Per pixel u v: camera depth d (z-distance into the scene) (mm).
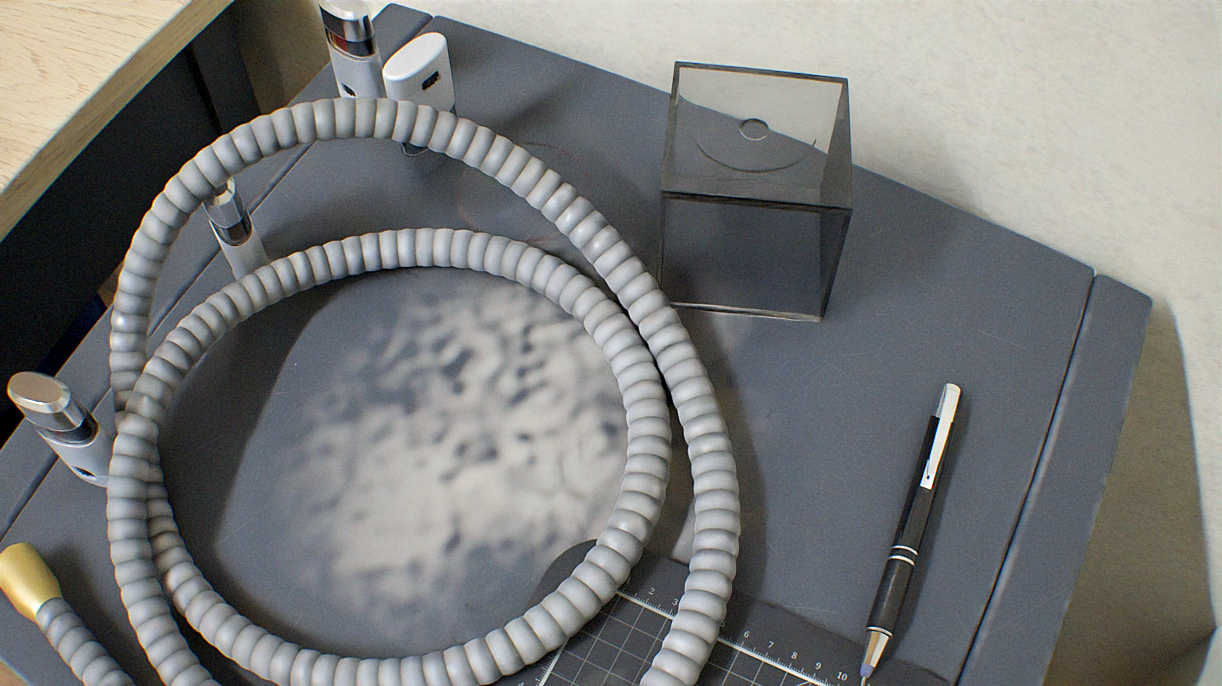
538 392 450
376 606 398
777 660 387
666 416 428
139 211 691
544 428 441
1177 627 780
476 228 495
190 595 379
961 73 485
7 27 591
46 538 406
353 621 394
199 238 492
